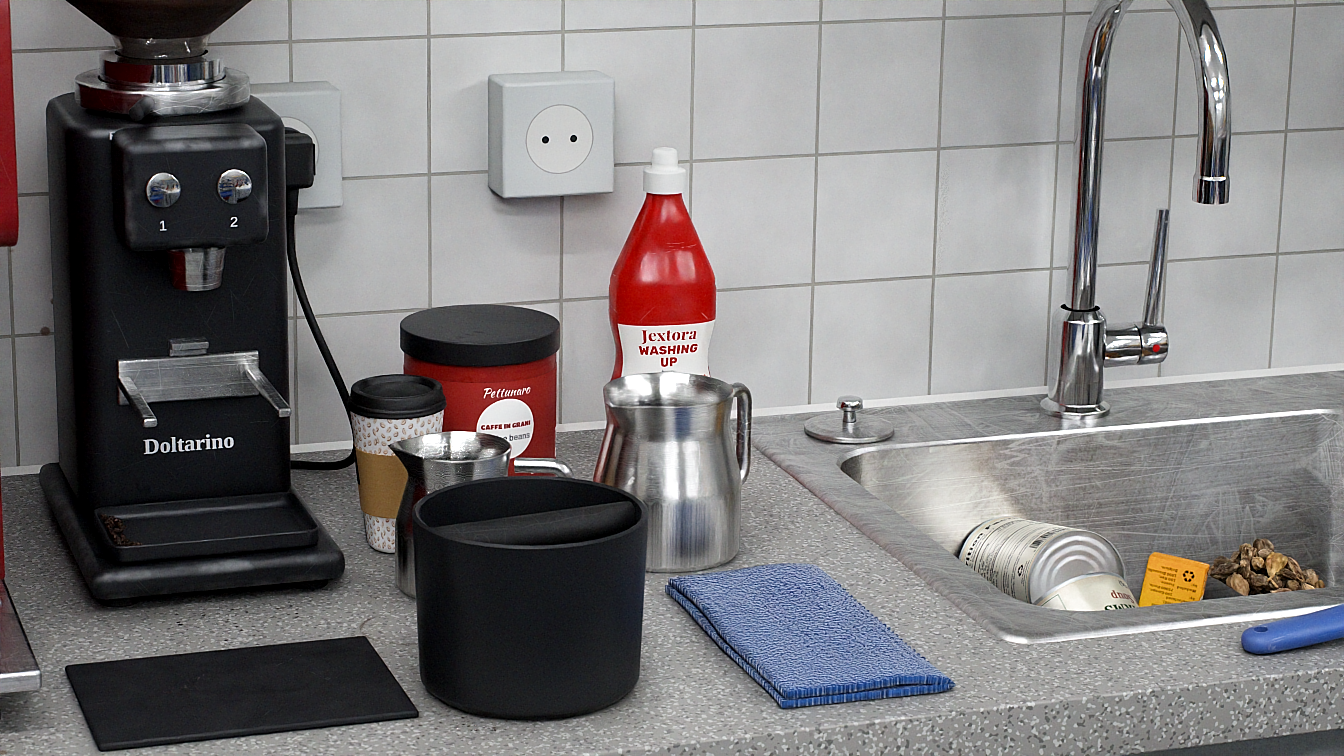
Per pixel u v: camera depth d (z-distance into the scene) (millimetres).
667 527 1974
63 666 1803
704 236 2297
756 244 2312
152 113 1936
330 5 2159
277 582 1921
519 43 2212
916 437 2288
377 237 2214
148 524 1965
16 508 2093
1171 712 1805
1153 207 2415
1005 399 2388
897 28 2305
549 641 1714
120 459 1975
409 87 2193
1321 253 2476
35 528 2052
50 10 2097
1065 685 1800
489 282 2251
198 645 1841
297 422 2230
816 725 1732
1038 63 2351
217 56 1977
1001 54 2339
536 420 2073
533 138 2188
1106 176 2395
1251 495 2374
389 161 2202
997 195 2368
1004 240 2380
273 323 1986
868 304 2356
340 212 2200
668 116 2263
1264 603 1939
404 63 2188
